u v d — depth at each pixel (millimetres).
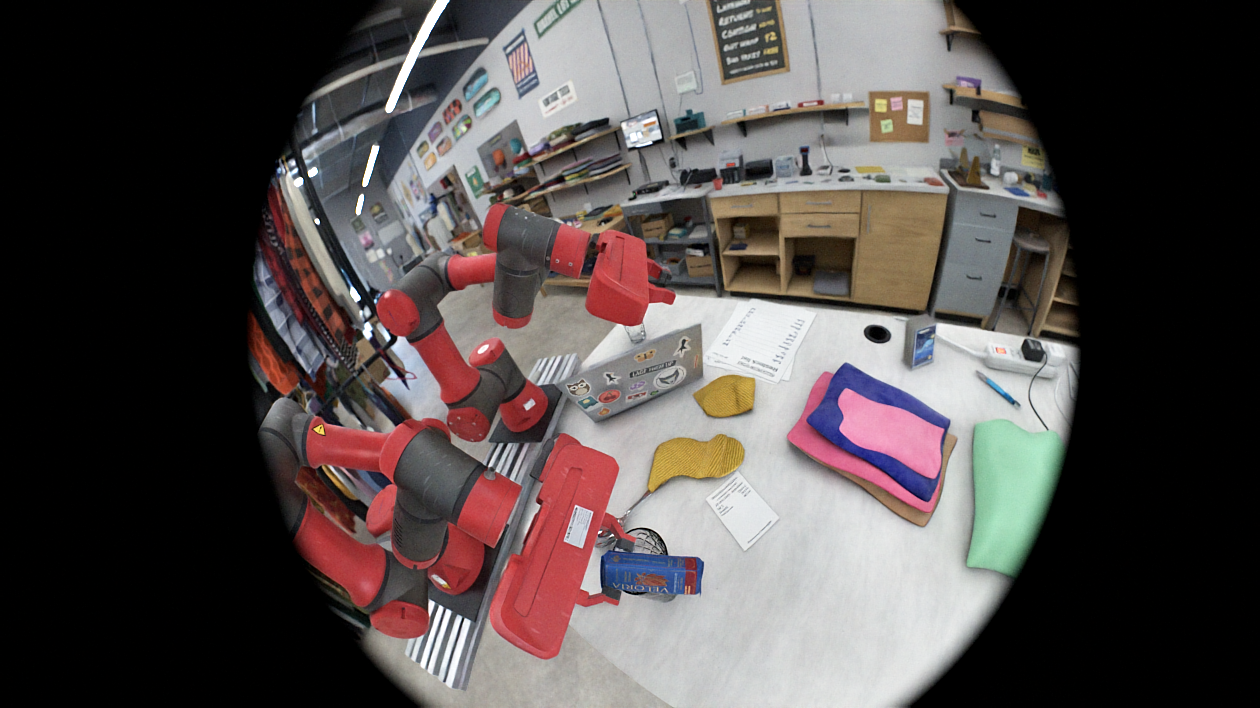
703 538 456
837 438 464
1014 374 441
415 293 402
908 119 1455
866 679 232
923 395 511
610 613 395
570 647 972
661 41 1968
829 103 1684
